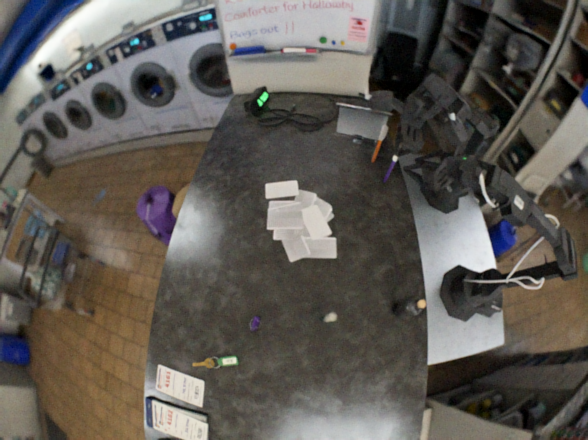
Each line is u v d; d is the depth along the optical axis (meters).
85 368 1.037
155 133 2.173
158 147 2.329
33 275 0.848
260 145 0.666
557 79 0.407
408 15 1.753
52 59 1.643
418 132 0.365
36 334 1.061
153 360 0.360
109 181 2.115
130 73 1.395
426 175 0.350
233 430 0.290
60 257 1.093
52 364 0.943
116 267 1.559
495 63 1.065
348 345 0.383
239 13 0.514
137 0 1.479
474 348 0.474
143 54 1.249
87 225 1.801
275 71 0.758
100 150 2.319
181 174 2.056
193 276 0.464
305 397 0.332
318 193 0.565
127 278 1.511
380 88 2.884
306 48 0.624
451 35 1.446
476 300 0.485
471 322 0.522
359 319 0.408
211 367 0.361
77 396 0.852
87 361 1.079
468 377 0.999
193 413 0.298
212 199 0.569
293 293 0.443
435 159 0.886
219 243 0.504
